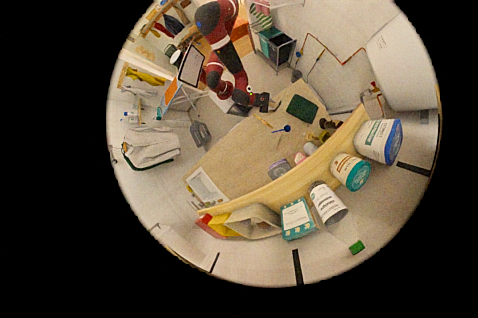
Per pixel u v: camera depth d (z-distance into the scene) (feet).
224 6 0.418
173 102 3.430
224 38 0.740
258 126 2.246
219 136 5.192
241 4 5.718
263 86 5.279
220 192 2.122
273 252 0.360
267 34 3.417
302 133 2.232
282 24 2.686
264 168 2.206
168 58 4.172
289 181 0.909
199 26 0.433
